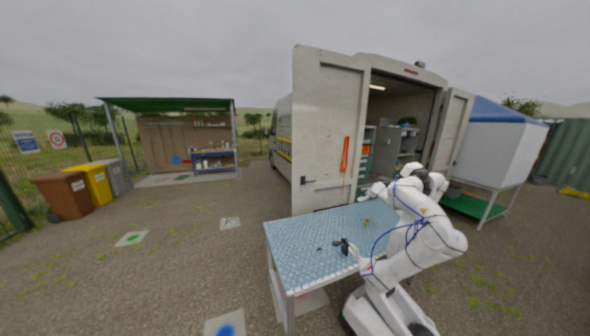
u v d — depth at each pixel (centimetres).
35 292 125.4
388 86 236.1
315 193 170.3
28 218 208.4
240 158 786.9
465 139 244.9
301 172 150.5
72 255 173.4
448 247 38.8
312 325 123.2
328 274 90.2
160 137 475.8
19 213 197.4
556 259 172.1
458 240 39.6
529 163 227.2
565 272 152.7
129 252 187.7
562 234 218.7
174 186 414.8
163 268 169.6
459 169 257.8
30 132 218.9
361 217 150.1
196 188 405.2
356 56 145.8
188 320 121.9
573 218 263.0
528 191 407.9
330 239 120.2
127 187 398.9
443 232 40.8
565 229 230.8
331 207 179.0
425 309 131.6
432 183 77.7
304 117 134.4
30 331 97.2
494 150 210.7
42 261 159.5
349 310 105.2
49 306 116.3
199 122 498.1
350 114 155.0
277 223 139.7
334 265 96.5
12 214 190.8
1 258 154.9
